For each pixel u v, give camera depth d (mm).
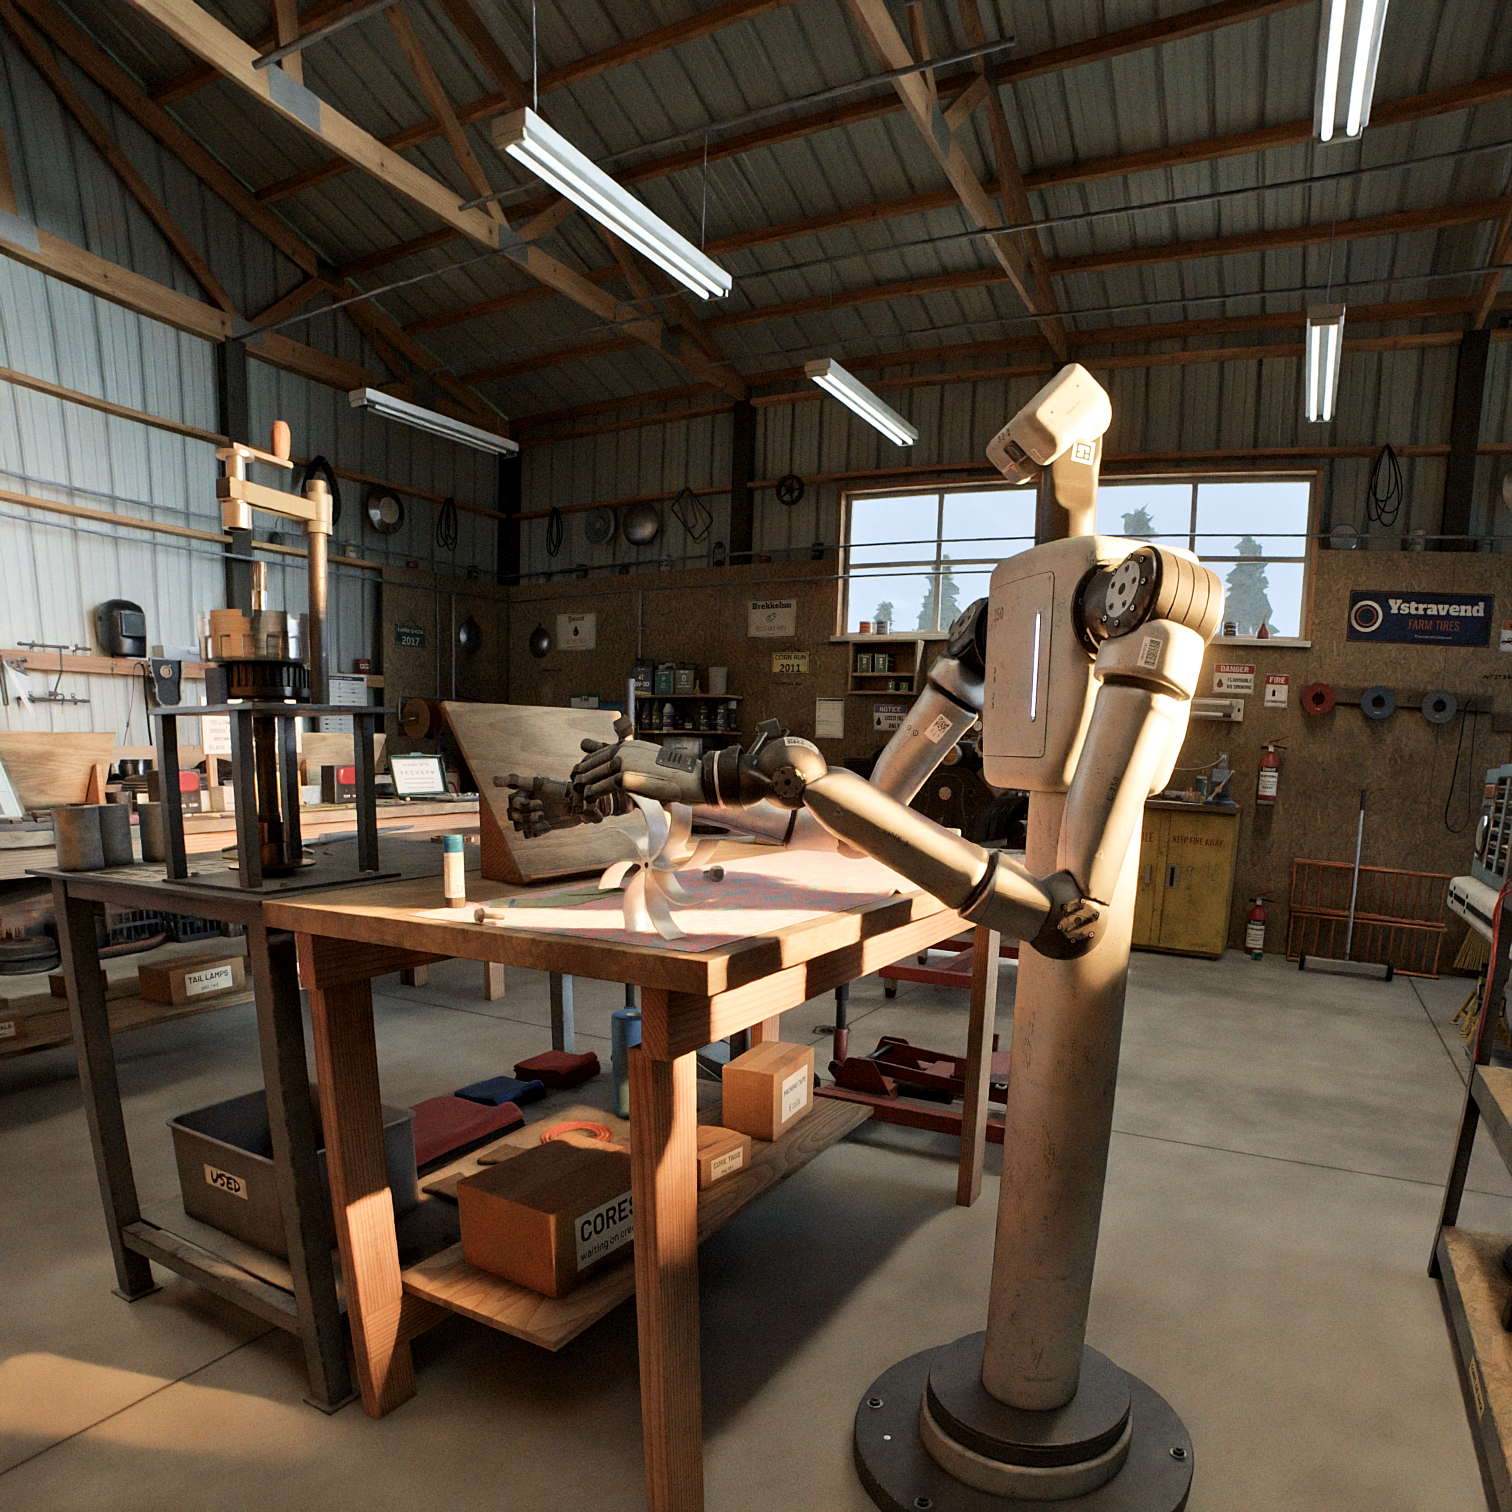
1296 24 3791
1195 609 975
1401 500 5304
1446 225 4453
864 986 4742
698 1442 1313
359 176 5303
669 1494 1257
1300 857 5848
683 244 3476
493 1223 1571
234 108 4971
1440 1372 1737
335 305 5062
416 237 5737
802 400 6675
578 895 1374
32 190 4573
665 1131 1152
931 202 4923
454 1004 4137
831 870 1784
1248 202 4637
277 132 5076
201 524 5598
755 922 1214
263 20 4475
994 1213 2406
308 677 1457
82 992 1647
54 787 3030
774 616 6990
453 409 7117
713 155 4796
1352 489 5402
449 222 4277
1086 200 4830
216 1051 3353
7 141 4470
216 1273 1631
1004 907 1024
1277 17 3777
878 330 6130
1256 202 4632
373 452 6638
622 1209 1660
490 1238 1583
